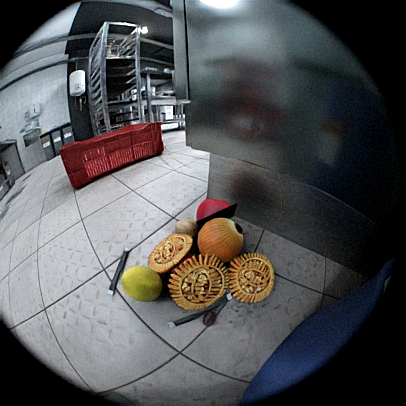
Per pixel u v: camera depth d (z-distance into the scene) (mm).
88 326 91
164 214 339
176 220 321
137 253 240
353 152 70
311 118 111
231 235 182
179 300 144
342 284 77
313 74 61
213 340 99
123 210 355
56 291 122
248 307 137
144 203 381
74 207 367
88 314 112
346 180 97
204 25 98
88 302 132
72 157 410
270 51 83
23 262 128
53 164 1147
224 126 231
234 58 132
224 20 71
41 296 90
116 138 547
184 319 128
